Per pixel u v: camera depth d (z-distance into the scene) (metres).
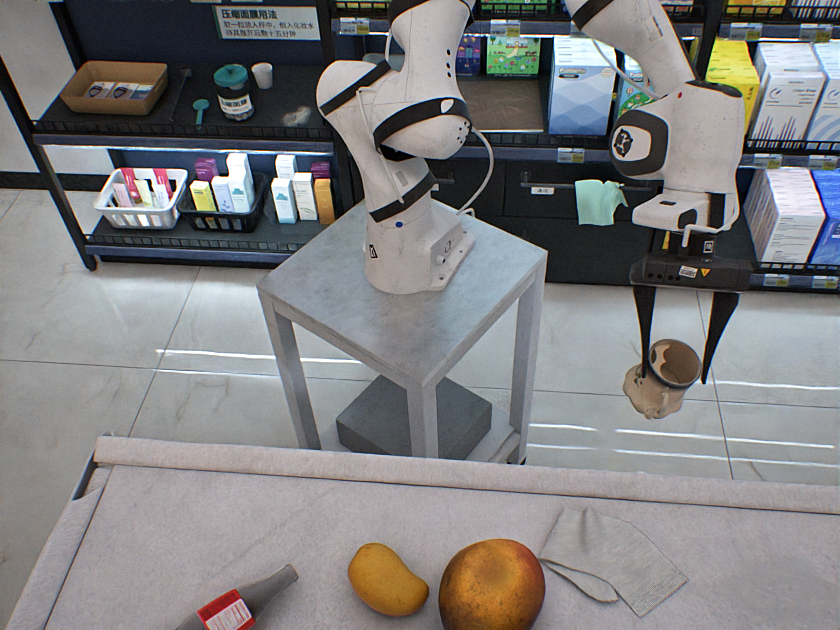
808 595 1.005
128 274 2.578
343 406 2.177
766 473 1.985
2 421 2.184
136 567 1.064
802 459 2.009
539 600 0.937
